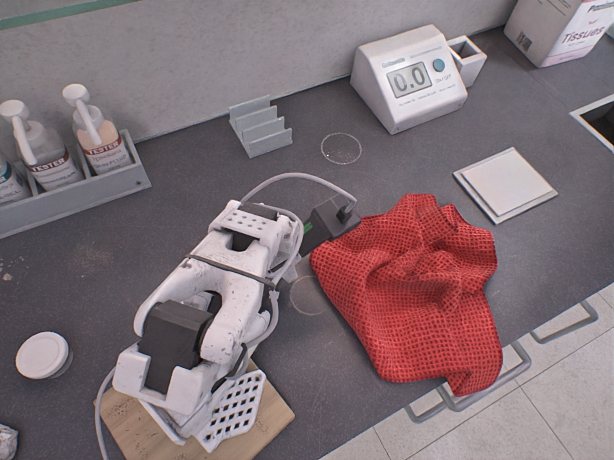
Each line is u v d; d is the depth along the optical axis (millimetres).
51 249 525
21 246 525
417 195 585
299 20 585
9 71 460
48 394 443
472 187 604
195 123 641
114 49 494
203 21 518
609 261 565
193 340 230
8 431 411
